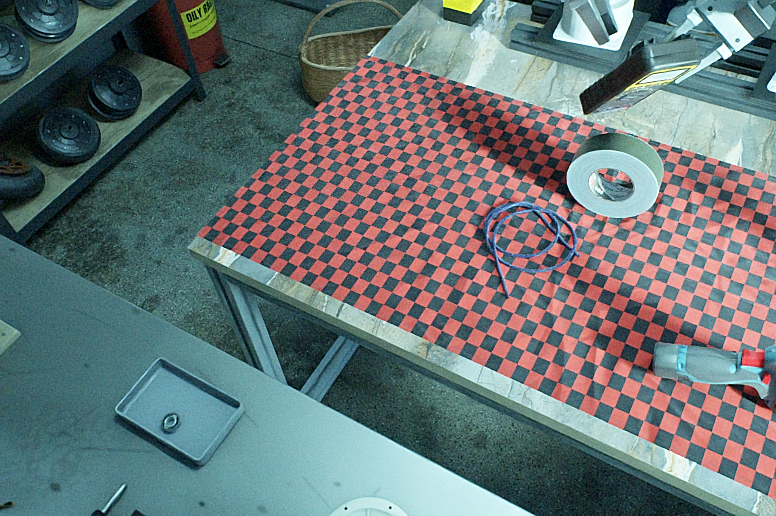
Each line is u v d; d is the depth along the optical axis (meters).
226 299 1.296
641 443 0.915
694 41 0.942
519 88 1.373
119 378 1.049
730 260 1.083
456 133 1.305
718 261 1.083
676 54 0.930
